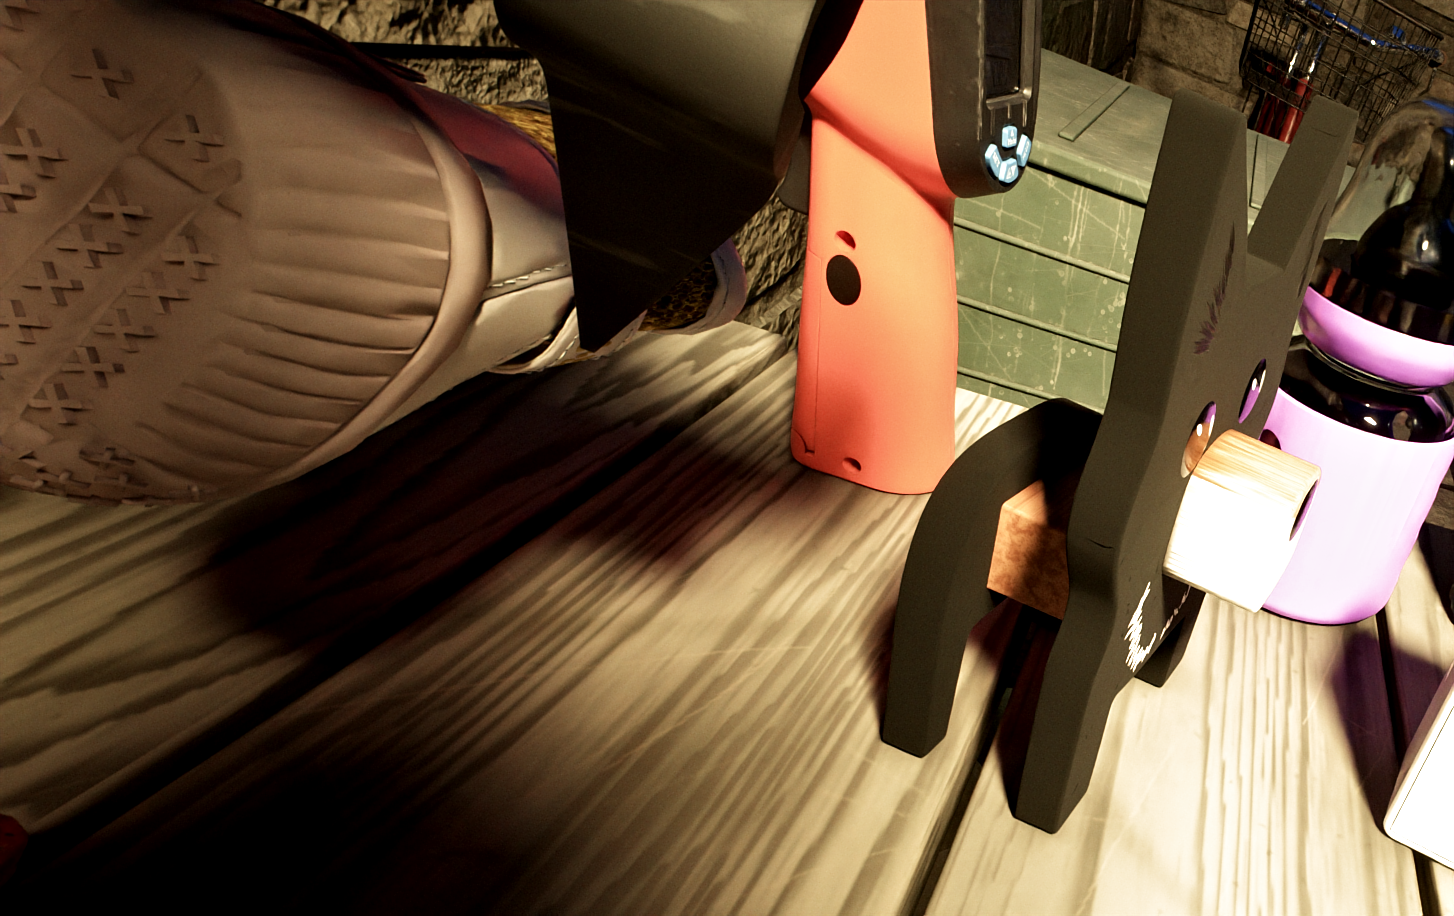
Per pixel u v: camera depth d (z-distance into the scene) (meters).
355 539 0.226
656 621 0.230
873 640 0.244
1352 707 0.282
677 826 0.190
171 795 0.174
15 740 0.176
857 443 0.289
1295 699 0.277
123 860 0.165
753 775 0.203
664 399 0.304
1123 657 0.200
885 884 0.191
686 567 0.247
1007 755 0.226
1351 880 0.228
